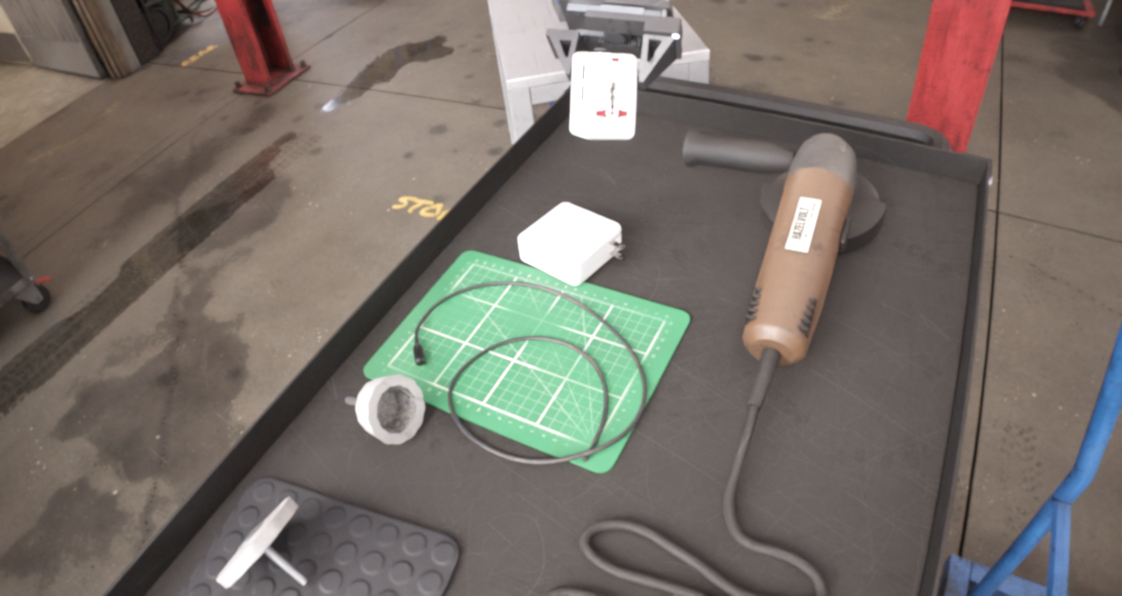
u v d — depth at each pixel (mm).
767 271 542
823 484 469
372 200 2336
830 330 567
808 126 745
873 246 633
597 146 808
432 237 685
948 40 1581
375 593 449
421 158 2486
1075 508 1251
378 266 2080
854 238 612
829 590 414
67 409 1814
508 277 661
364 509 498
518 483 504
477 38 3212
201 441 1678
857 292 594
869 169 719
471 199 728
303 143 2702
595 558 447
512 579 451
